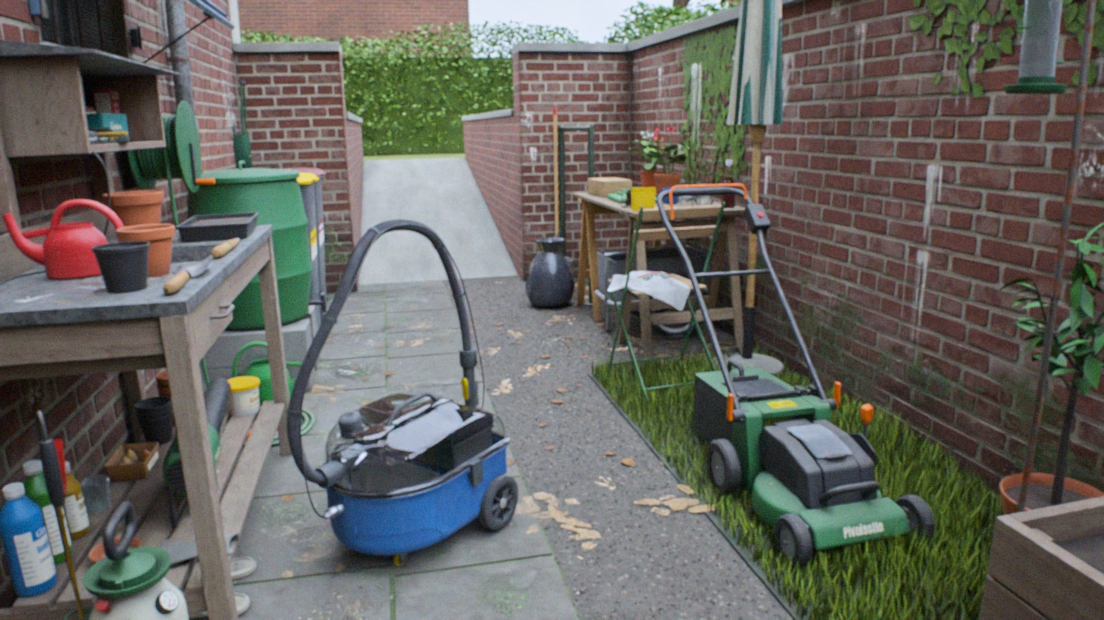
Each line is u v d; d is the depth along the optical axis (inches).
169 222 126.82
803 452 82.90
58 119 67.32
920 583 72.30
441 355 153.39
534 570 78.33
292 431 68.62
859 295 117.14
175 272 63.92
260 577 77.27
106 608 51.25
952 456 97.93
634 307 155.56
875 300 113.21
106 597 51.13
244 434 93.92
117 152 103.64
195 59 151.70
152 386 112.25
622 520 88.38
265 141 199.17
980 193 90.86
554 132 207.99
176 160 106.08
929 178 99.61
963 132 92.83
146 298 56.86
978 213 91.60
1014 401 87.91
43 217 79.07
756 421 90.30
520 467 102.69
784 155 136.51
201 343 60.87
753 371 107.20
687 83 176.69
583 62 213.62
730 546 82.36
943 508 82.42
